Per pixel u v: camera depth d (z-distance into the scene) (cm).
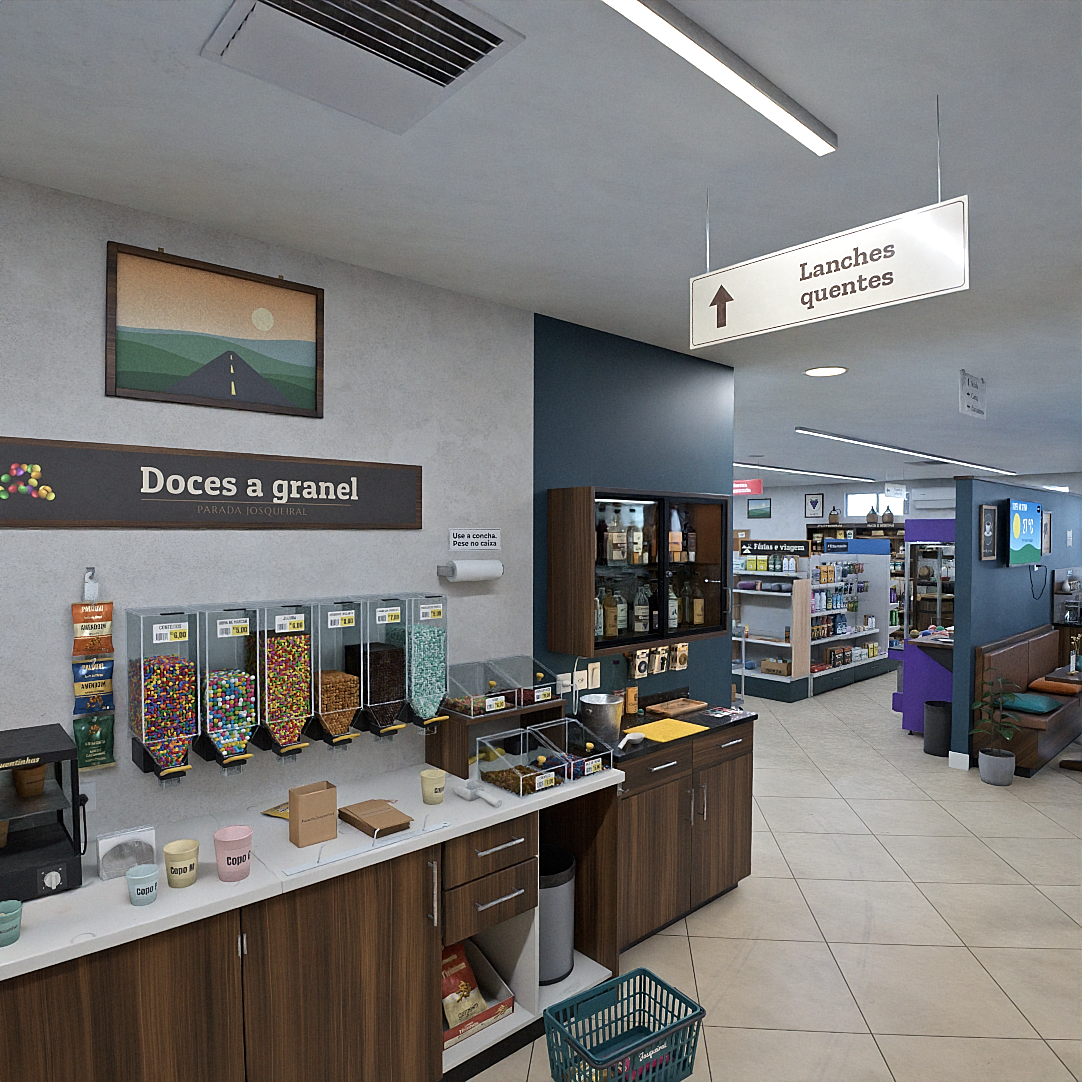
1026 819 441.2
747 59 141.8
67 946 149.5
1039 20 127.3
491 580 298.6
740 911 337.4
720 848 338.4
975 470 1060.8
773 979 284.0
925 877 368.2
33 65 140.8
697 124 165.8
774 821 445.0
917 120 161.8
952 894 349.7
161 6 125.7
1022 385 452.1
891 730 650.5
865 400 511.7
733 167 185.6
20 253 189.2
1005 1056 236.4
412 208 210.6
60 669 197.4
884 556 925.5
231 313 226.4
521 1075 232.3
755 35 134.6
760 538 1477.5
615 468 347.8
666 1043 223.1
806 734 639.7
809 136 163.0
